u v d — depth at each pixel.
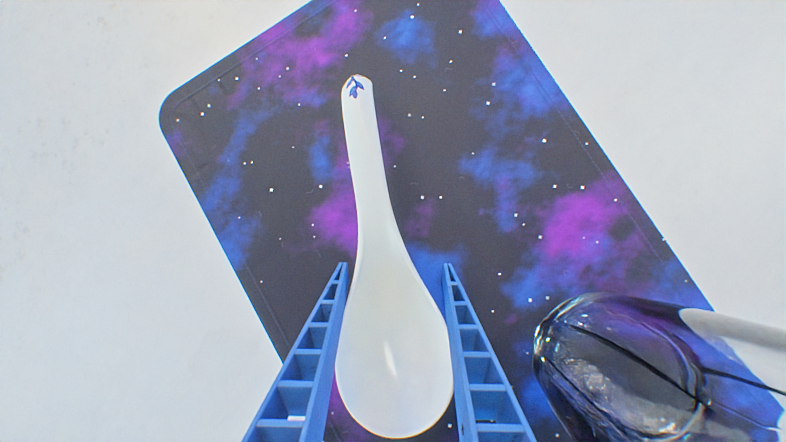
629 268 0.189
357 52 0.214
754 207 0.186
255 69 0.221
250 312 0.212
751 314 0.183
